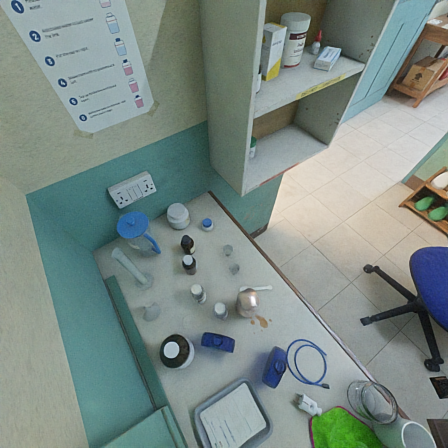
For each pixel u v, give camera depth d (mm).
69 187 665
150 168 785
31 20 403
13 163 542
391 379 1380
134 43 511
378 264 1785
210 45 563
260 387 652
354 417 607
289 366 673
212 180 1034
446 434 1233
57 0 403
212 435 592
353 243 1891
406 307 1472
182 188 955
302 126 1030
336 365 676
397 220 2007
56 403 322
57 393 334
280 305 774
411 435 552
